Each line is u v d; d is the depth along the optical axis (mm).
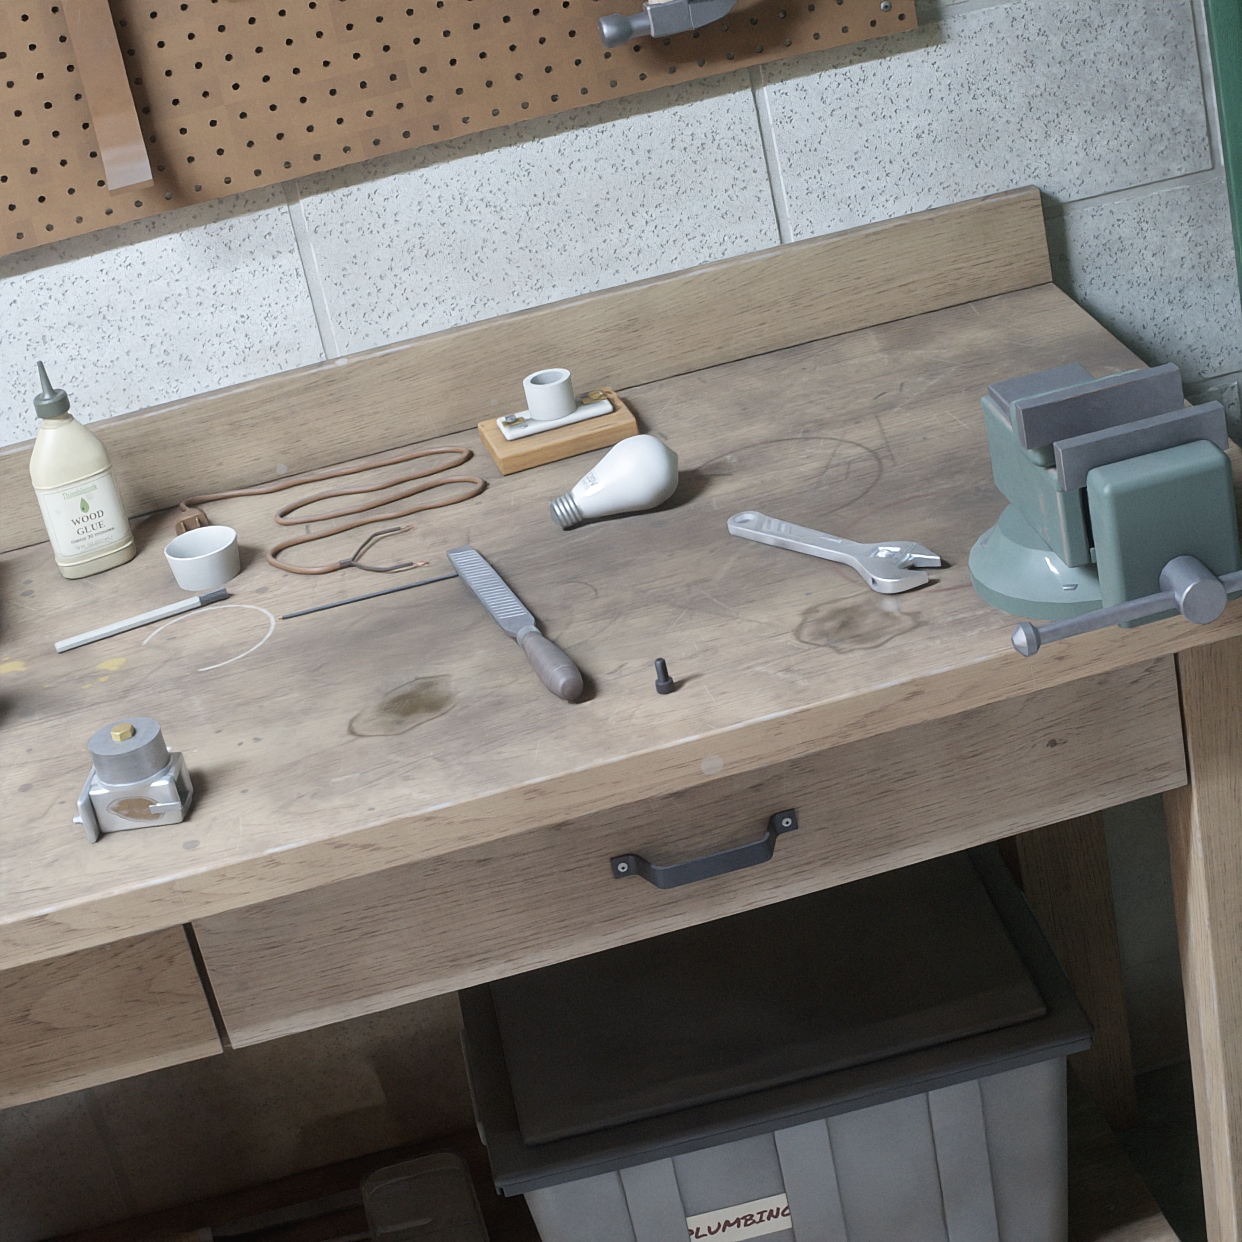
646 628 2007
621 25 2236
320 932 1903
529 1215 2587
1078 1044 2230
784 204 2409
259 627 2135
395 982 1931
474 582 2108
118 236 2300
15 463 2340
